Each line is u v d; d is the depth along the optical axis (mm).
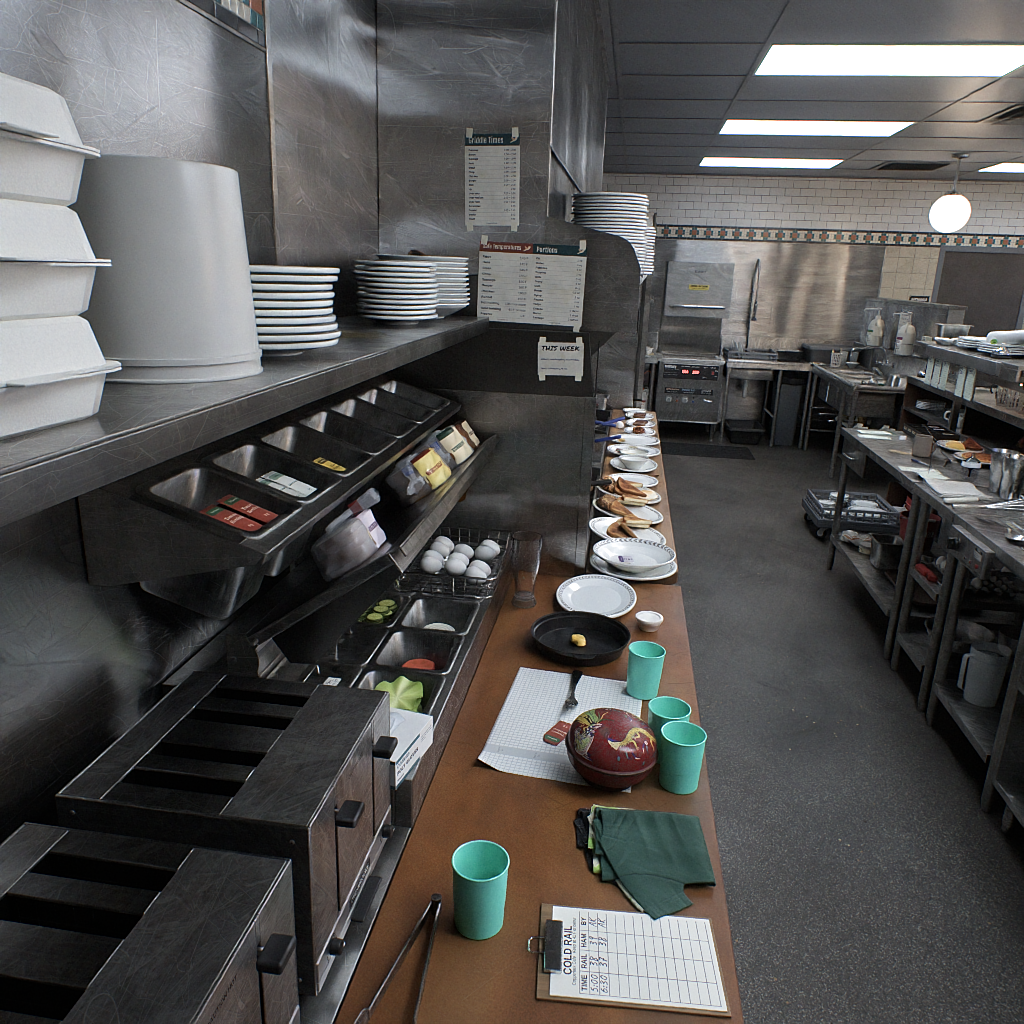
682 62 4006
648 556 2392
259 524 1089
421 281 1668
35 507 510
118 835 843
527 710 1583
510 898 1111
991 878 2426
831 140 6099
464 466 1825
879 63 3894
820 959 2115
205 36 1227
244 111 1363
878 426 7867
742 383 9047
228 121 1313
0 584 900
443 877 1144
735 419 9170
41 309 569
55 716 1007
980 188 8166
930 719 3237
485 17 1934
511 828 1250
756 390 9046
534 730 1516
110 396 733
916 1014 1966
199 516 1021
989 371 3551
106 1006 652
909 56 3754
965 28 3308
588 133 3269
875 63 3897
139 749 991
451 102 1999
